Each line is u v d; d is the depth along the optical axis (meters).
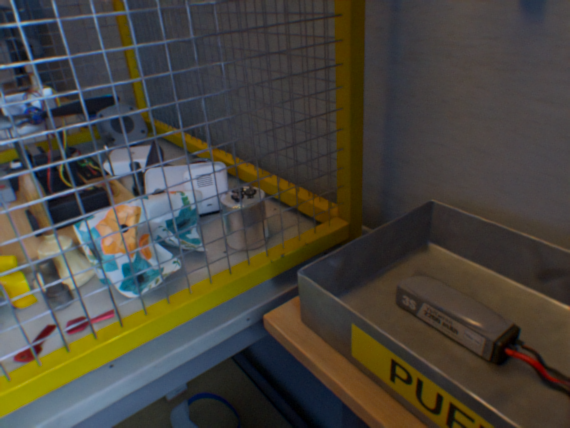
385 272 0.463
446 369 0.346
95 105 0.671
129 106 1.068
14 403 0.377
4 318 0.525
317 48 0.632
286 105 0.743
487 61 0.439
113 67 1.457
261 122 0.826
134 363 0.446
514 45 0.413
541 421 0.300
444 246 0.489
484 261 0.452
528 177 0.447
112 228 0.540
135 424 1.115
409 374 0.301
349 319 0.339
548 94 0.404
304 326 0.405
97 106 0.674
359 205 0.578
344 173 0.551
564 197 0.425
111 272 0.531
